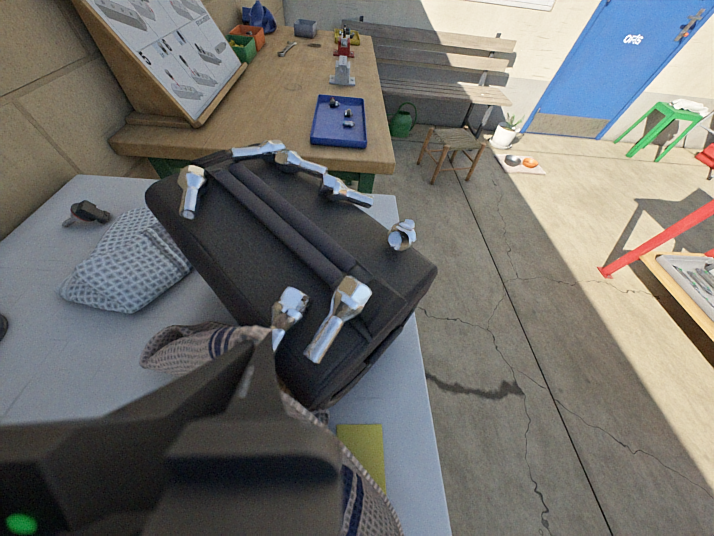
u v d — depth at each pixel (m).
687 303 1.254
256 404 0.068
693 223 1.227
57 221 0.393
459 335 1.271
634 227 1.943
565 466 0.980
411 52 2.110
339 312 0.136
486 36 2.126
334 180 0.210
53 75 0.433
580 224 1.905
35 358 0.277
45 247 0.363
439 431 1.013
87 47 0.488
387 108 2.581
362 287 0.138
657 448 1.046
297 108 0.710
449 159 2.321
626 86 2.440
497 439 1.014
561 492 0.931
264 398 0.070
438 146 2.441
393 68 2.303
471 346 1.242
